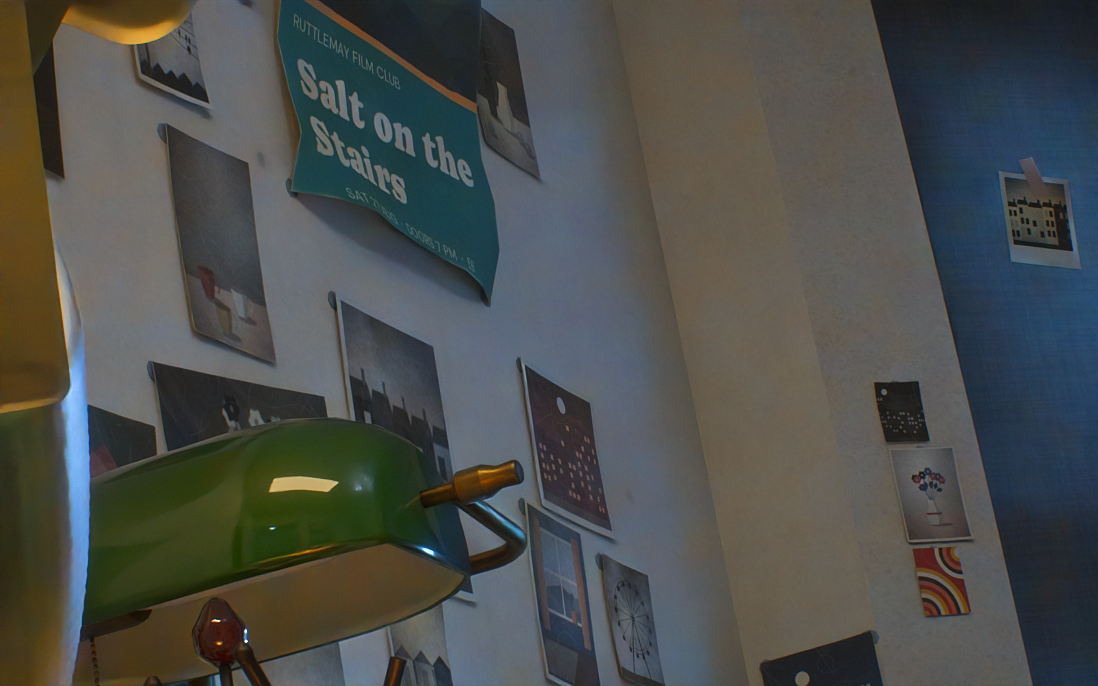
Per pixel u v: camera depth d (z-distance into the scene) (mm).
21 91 110
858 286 2489
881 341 2474
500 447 2077
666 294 2518
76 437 125
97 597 1107
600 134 2492
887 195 2542
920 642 2363
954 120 2758
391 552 1196
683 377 2489
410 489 1121
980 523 2433
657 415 2399
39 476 123
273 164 1881
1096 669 2556
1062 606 2570
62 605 129
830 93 2566
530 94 2365
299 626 1212
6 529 123
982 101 2781
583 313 2316
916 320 2497
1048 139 2792
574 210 2373
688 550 2365
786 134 2529
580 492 2181
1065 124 2808
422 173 2071
